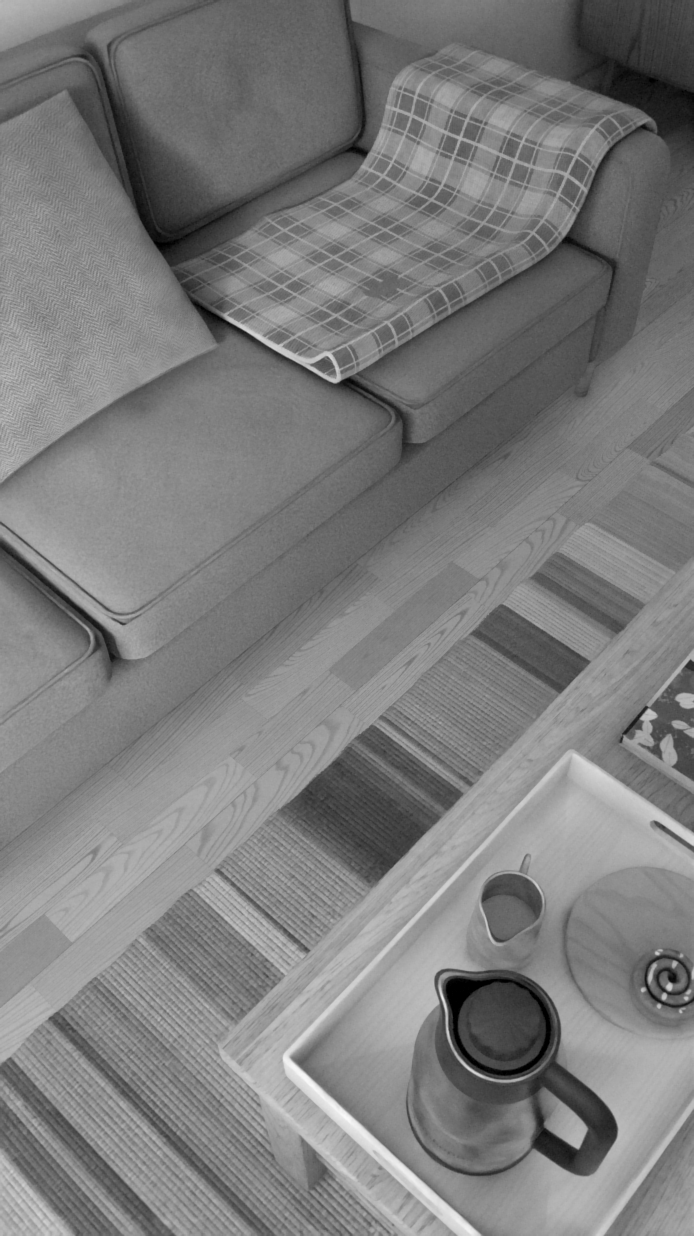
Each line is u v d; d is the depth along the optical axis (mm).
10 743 1335
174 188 1865
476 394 1786
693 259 2702
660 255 2712
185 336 1669
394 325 1711
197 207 1917
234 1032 1010
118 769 1746
